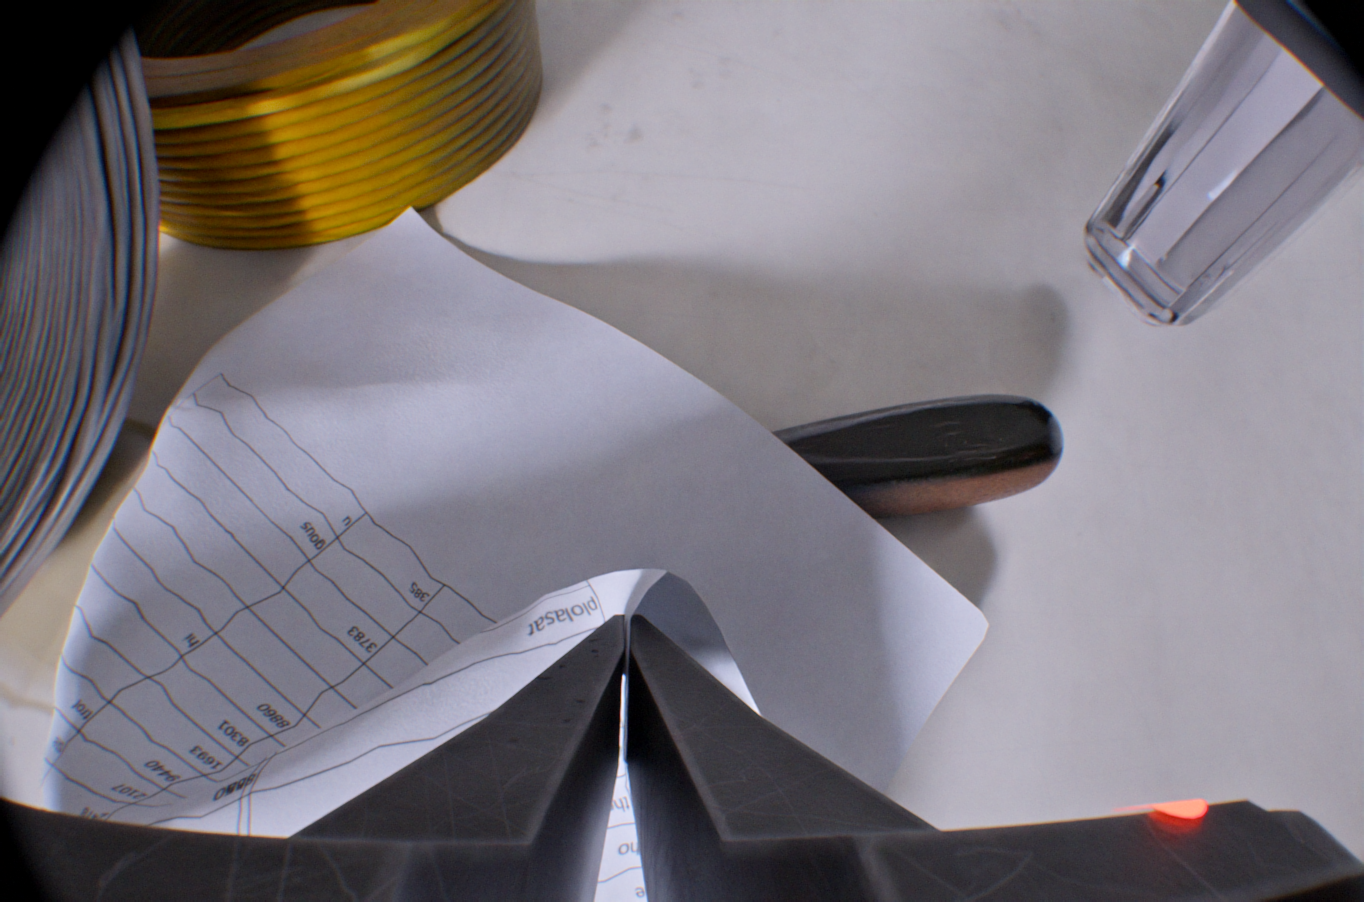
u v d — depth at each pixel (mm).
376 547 153
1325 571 194
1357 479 210
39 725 137
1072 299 222
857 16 273
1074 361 212
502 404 165
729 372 195
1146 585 184
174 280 186
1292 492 204
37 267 133
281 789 90
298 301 182
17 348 138
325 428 156
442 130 188
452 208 207
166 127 147
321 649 143
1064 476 195
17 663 141
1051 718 167
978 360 207
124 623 123
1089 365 212
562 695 69
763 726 65
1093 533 188
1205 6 335
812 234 219
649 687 73
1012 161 246
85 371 137
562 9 253
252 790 91
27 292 135
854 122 243
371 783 92
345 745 94
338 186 180
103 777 102
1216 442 207
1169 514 194
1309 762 170
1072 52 285
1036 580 181
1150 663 175
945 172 239
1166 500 196
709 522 157
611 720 80
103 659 117
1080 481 195
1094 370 211
